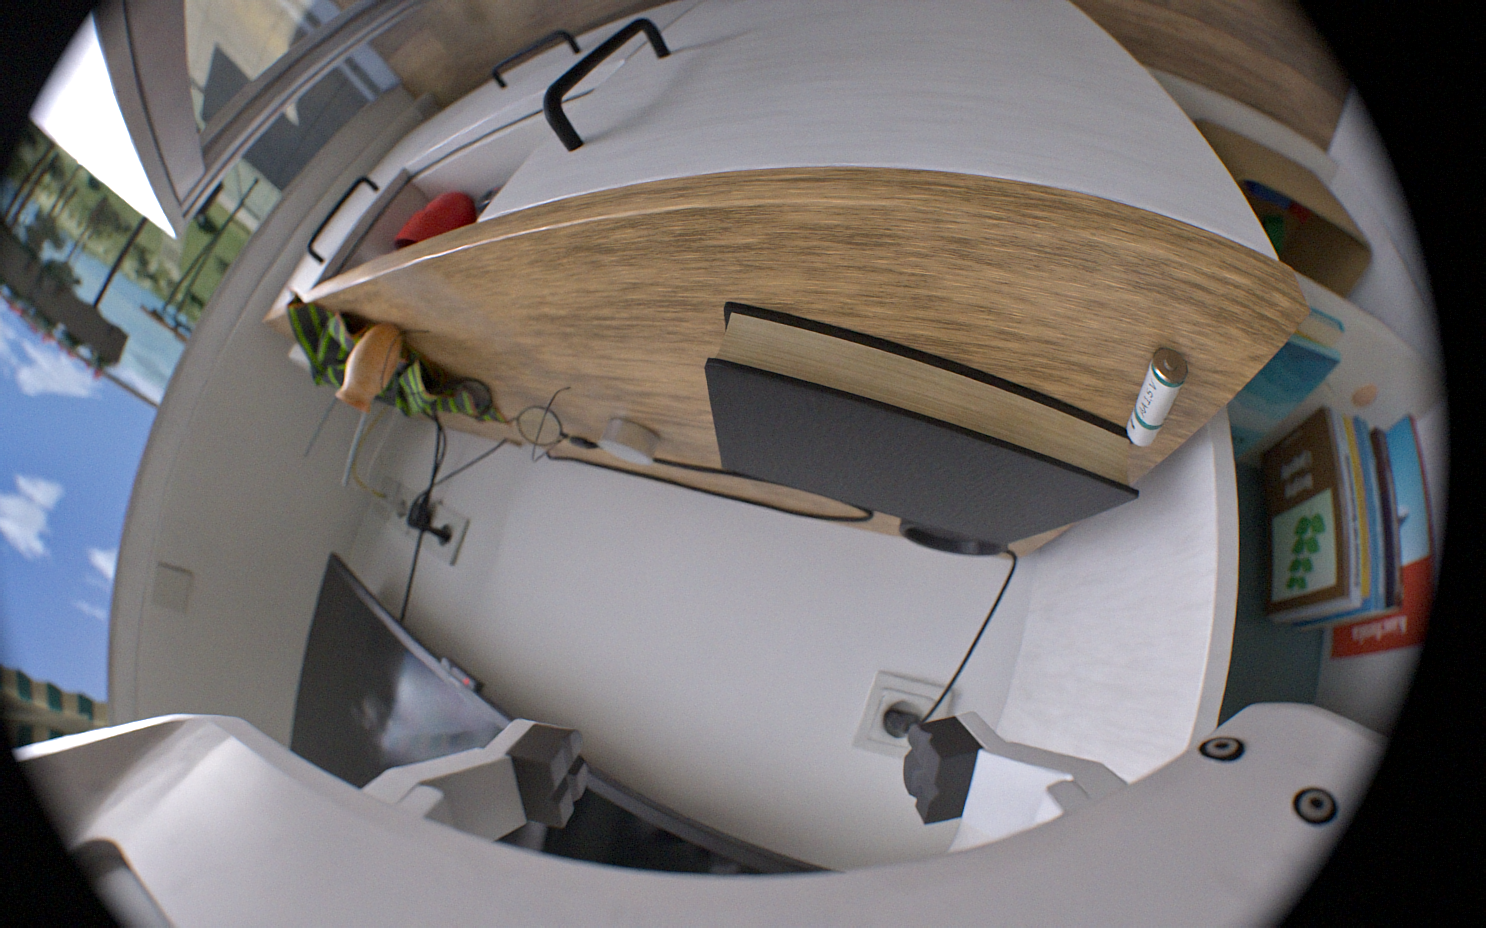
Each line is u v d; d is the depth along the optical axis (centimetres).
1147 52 20.9
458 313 26.5
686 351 22.6
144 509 36.1
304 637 66.0
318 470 69.1
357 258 40.9
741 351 17.2
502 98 36.7
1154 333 9.1
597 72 27.8
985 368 15.1
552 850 30.8
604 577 54.2
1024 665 31.3
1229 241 5.7
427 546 67.1
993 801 5.3
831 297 15.1
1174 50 17.5
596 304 20.8
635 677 47.6
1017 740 26.0
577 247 16.8
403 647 46.9
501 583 59.5
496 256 18.9
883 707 36.8
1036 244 9.2
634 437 36.0
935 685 35.8
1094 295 9.5
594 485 60.2
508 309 24.0
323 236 53.4
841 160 12.0
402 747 41.0
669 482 52.0
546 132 34.1
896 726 33.0
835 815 34.0
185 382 42.8
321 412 68.2
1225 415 11.5
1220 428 11.5
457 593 61.8
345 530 75.9
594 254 17.0
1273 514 20.2
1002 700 33.0
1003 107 10.9
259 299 51.3
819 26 18.5
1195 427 11.0
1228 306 6.3
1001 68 11.9
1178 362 8.7
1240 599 22.5
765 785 37.9
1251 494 25.3
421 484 75.3
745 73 17.5
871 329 15.9
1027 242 9.3
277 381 58.3
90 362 65.3
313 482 68.2
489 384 40.0
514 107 32.5
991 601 37.5
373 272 24.6
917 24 15.7
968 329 13.6
